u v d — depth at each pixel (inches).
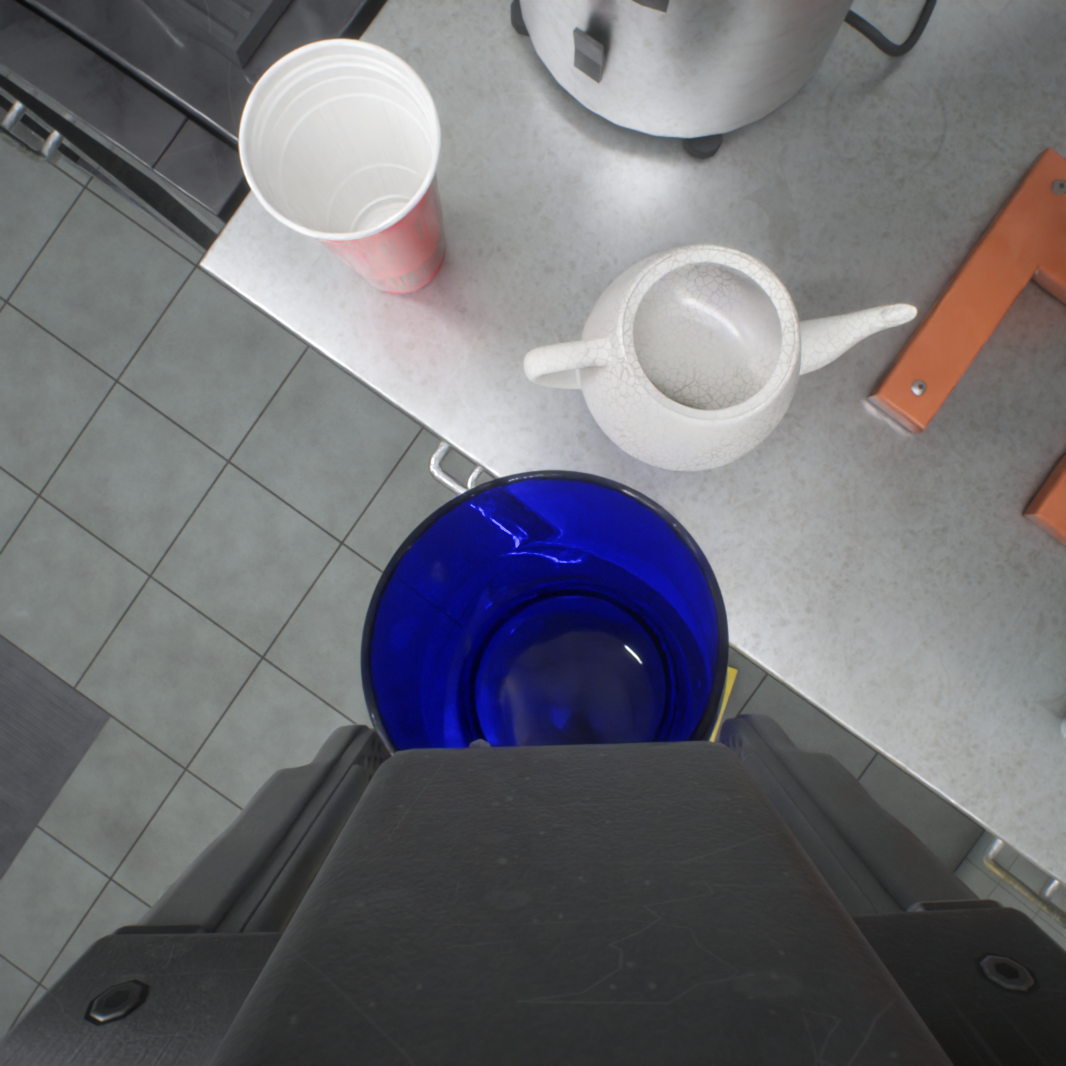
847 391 15.72
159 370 50.80
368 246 12.02
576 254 15.62
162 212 32.78
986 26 15.51
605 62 13.33
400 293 15.53
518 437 15.72
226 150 15.76
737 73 13.01
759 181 15.59
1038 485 15.79
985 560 15.83
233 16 15.14
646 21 11.90
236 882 3.26
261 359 50.81
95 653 51.32
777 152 15.58
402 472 51.06
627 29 12.25
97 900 51.81
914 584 15.84
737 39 12.08
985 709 15.92
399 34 15.48
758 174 15.59
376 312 15.64
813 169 15.59
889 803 51.83
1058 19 15.51
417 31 15.48
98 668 51.35
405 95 11.66
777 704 51.60
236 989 2.12
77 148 26.91
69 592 51.20
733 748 5.34
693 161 15.57
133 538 51.11
